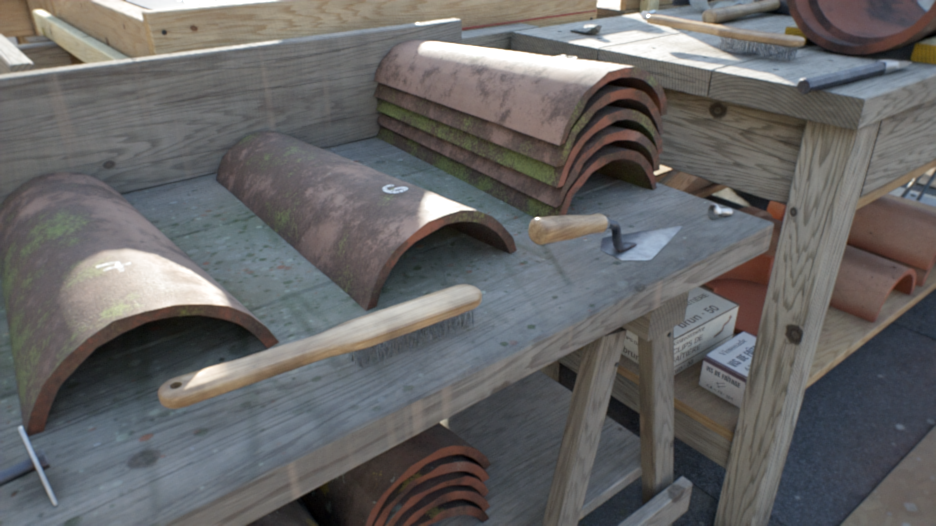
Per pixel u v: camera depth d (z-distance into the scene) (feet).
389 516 2.672
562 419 3.698
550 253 2.505
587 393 2.682
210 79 3.098
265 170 2.889
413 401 1.775
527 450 3.491
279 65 3.275
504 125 2.790
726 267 2.607
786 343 3.518
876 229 5.720
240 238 2.636
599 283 2.306
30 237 2.282
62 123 2.794
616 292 2.251
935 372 5.714
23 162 2.758
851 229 5.849
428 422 1.840
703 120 3.593
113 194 2.704
